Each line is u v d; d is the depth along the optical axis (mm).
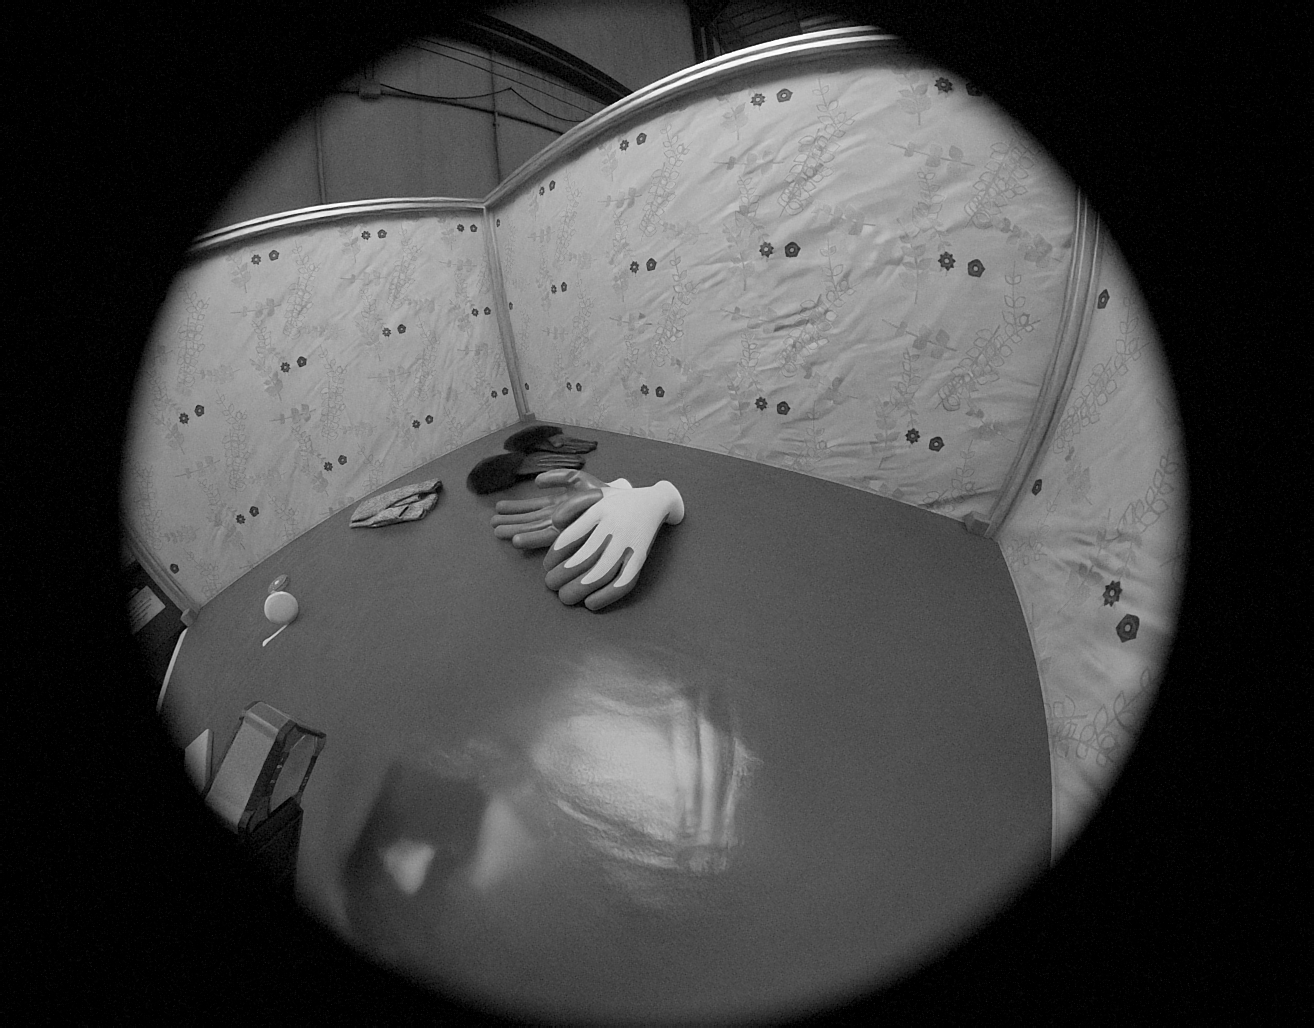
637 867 118
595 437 725
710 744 187
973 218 159
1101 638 89
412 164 688
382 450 604
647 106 255
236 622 241
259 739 59
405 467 670
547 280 600
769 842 123
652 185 359
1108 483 110
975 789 105
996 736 128
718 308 441
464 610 304
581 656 258
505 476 520
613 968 62
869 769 148
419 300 544
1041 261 130
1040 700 130
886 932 53
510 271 646
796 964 53
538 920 84
